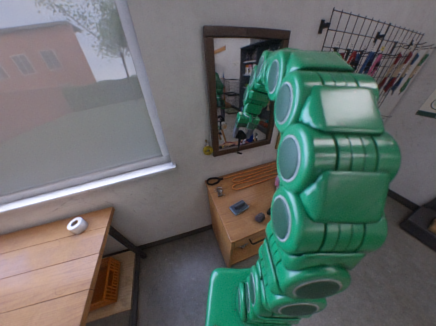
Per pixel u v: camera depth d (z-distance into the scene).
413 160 1.275
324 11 0.548
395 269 0.949
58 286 0.478
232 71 0.600
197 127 0.734
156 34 0.443
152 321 0.869
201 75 0.582
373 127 0.110
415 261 0.964
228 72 0.598
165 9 0.408
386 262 1.001
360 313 0.787
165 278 1.106
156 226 1.153
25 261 0.555
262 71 0.280
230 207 0.768
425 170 1.198
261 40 0.550
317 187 0.117
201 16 0.449
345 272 0.132
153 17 0.411
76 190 0.694
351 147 0.110
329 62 0.145
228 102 0.690
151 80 0.531
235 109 0.726
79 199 0.744
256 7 0.476
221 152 0.861
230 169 1.014
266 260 0.220
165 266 1.188
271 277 0.189
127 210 0.929
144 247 1.301
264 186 0.895
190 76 0.570
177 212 1.123
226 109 0.710
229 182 0.952
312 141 0.116
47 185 0.674
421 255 0.989
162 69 0.520
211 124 0.725
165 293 1.014
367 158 0.107
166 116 0.644
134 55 0.492
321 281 0.135
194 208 1.162
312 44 0.633
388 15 0.644
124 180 0.744
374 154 0.107
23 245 0.622
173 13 0.421
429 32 0.819
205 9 0.439
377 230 0.113
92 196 0.764
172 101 0.612
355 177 0.108
